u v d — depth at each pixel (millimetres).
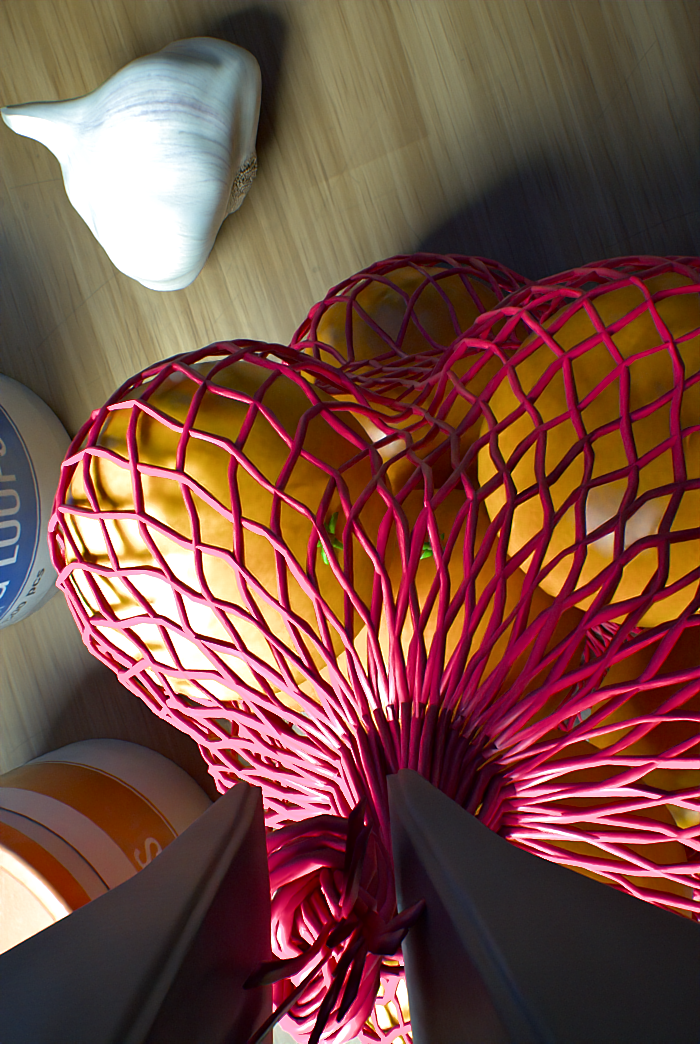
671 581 179
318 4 319
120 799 319
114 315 349
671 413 164
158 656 182
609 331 174
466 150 310
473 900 65
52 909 264
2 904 270
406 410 196
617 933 58
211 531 172
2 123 354
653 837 135
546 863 71
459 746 136
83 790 315
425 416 186
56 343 356
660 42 292
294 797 149
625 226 300
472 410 175
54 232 352
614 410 175
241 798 96
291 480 177
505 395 194
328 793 143
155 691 175
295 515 177
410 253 318
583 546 149
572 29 299
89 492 177
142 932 64
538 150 305
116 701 362
